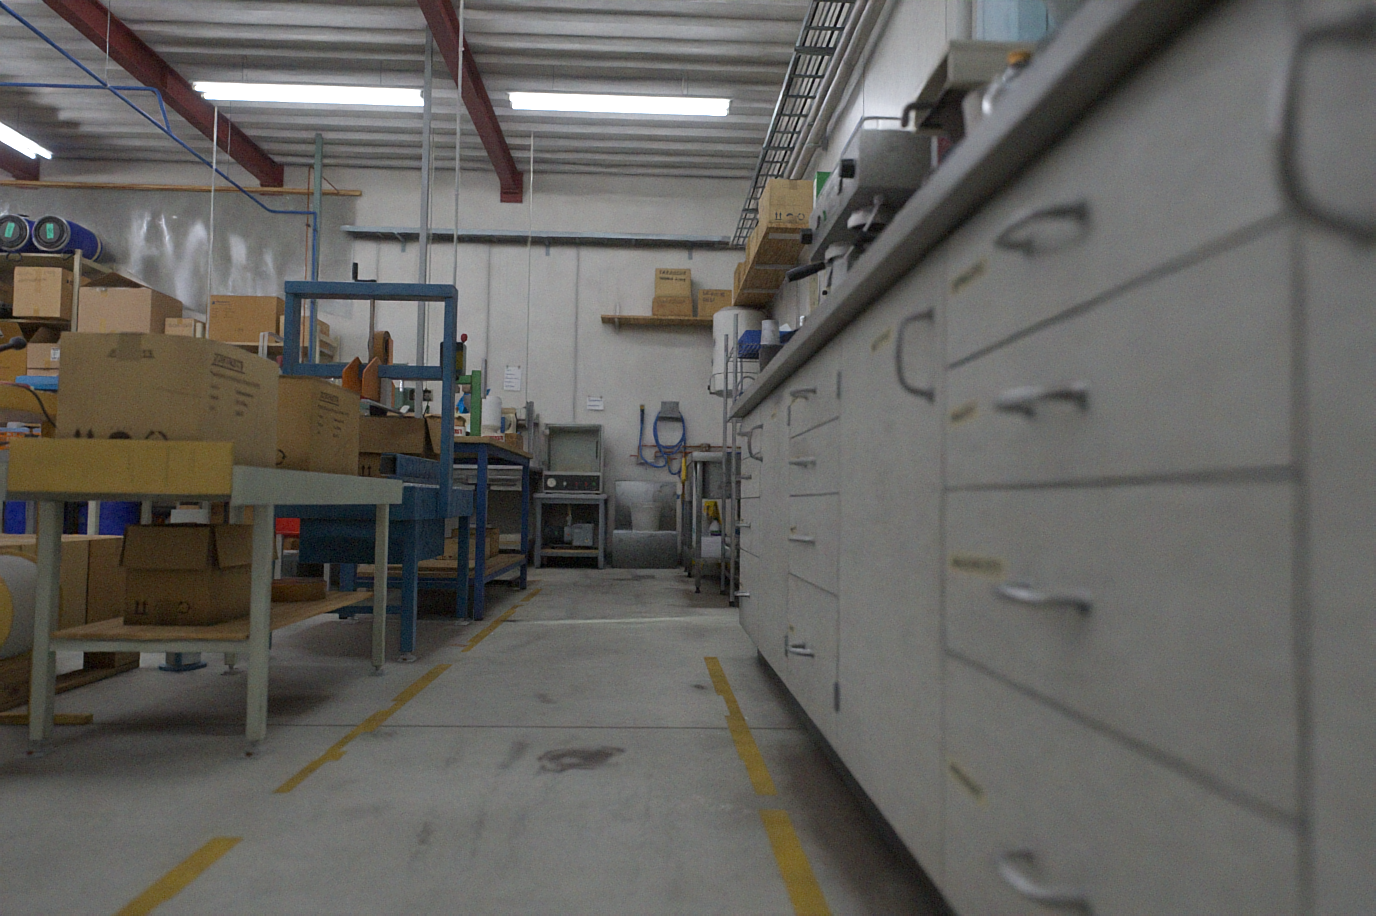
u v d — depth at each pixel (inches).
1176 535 23.11
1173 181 23.52
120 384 73.72
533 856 56.39
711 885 52.54
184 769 73.10
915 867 53.56
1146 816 24.26
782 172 251.90
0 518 194.03
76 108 280.67
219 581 83.74
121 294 292.38
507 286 322.47
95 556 106.48
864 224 79.59
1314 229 17.08
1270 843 19.45
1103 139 27.22
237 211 319.98
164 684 105.67
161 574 82.16
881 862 56.33
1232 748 20.76
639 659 127.57
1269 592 19.62
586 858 56.21
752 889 52.08
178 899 49.61
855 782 69.04
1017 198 33.57
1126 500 25.55
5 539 101.98
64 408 73.53
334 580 241.04
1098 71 25.92
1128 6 22.58
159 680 107.90
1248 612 20.30
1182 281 23.04
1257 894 19.84
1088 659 27.58
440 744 81.76
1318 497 18.24
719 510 321.94
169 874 52.78
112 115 282.27
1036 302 31.75
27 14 225.91
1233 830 20.68
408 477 128.80
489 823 62.02
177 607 82.05
